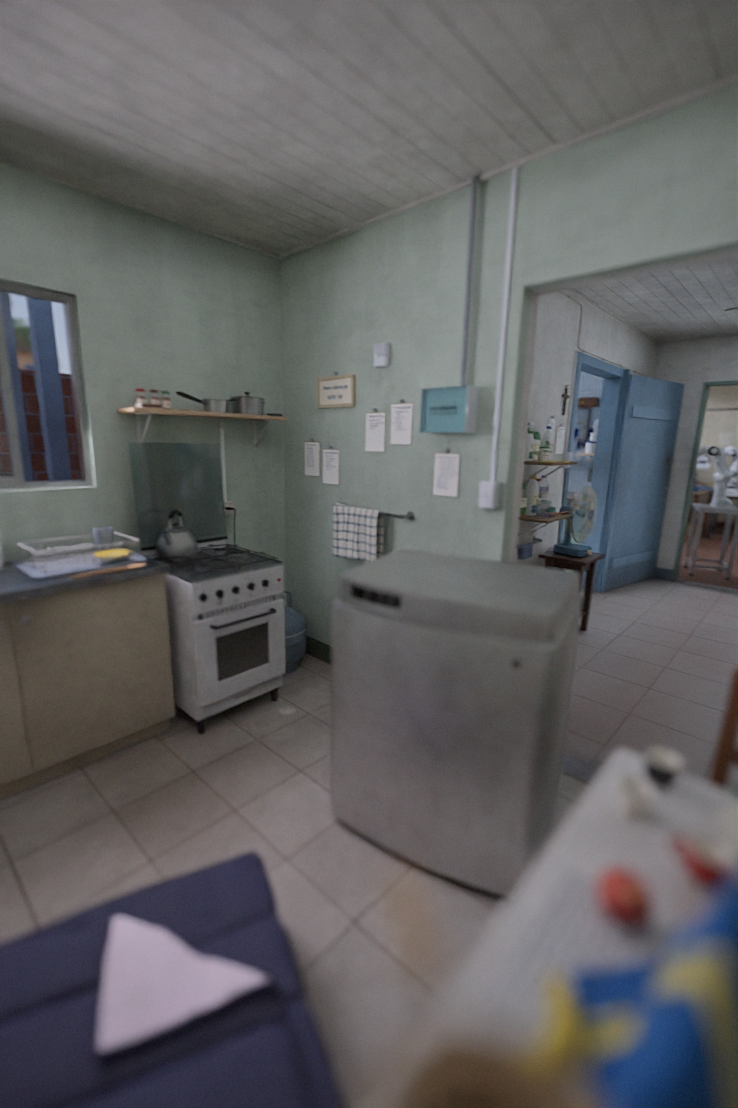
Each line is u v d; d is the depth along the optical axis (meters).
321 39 1.343
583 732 2.483
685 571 5.794
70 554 2.175
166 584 2.356
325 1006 1.255
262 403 2.813
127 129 1.752
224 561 2.540
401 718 1.564
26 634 1.867
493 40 1.336
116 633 2.115
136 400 2.472
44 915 1.479
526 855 1.485
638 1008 0.580
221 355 2.765
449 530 2.397
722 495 5.462
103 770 2.128
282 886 1.591
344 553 2.796
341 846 1.753
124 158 1.933
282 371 3.078
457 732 1.476
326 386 2.816
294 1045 0.938
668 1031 0.465
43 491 2.242
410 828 1.627
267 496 3.152
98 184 2.137
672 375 5.066
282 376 3.085
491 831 1.497
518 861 1.488
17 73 1.492
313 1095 0.884
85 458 2.382
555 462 3.107
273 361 3.020
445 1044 0.269
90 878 1.606
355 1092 1.090
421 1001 1.270
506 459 2.137
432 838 1.591
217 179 2.077
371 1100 0.500
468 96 1.551
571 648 1.728
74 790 2.003
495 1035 0.272
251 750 2.285
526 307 2.024
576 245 1.820
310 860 1.692
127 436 2.469
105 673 2.109
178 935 1.188
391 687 1.564
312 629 3.262
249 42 1.358
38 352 3.862
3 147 1.877
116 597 2.090
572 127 1.693
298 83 1.509
